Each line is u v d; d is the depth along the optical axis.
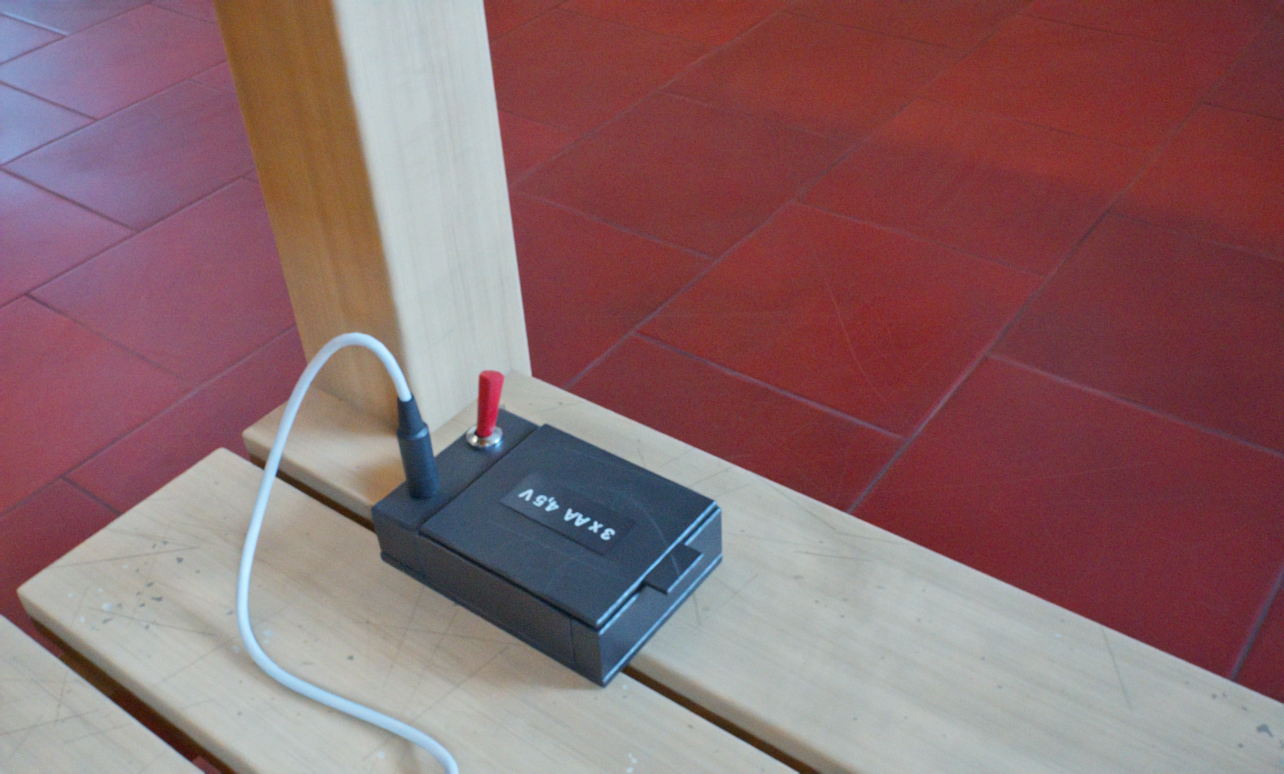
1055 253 0.878
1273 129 0.994
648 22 1.240
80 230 0.992
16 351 0.868
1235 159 0.962
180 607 0.394
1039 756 0.333
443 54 0.394
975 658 0.359
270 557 0.409
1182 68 1.087
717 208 0.955
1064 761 0.331
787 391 0.779
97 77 1.223
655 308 0.858
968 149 1.001
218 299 0.902
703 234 0.928
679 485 0.384
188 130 1.119
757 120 1.063
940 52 1.143
